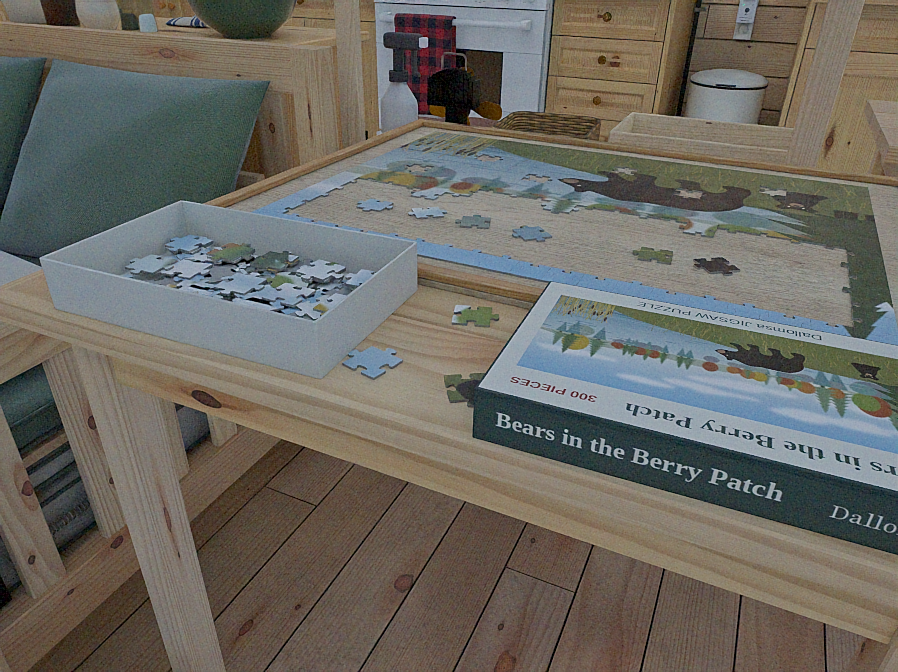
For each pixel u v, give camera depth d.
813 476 0.342
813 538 0.353
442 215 0.755
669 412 0.384
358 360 0.496
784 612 1.162
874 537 0.344
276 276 0.595
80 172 1.208
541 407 0.391
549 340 0.454
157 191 1.160
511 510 0.487
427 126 1.151
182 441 1.095
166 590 0.774
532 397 0.395
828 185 0.881
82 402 0.899
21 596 0.905
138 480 0.687
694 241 0.704
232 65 1.245
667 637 1.116
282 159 1.305
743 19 2.791
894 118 1.116
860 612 0.401
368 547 1.275
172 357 0.510
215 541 1.281
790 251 0.684
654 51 2.529
